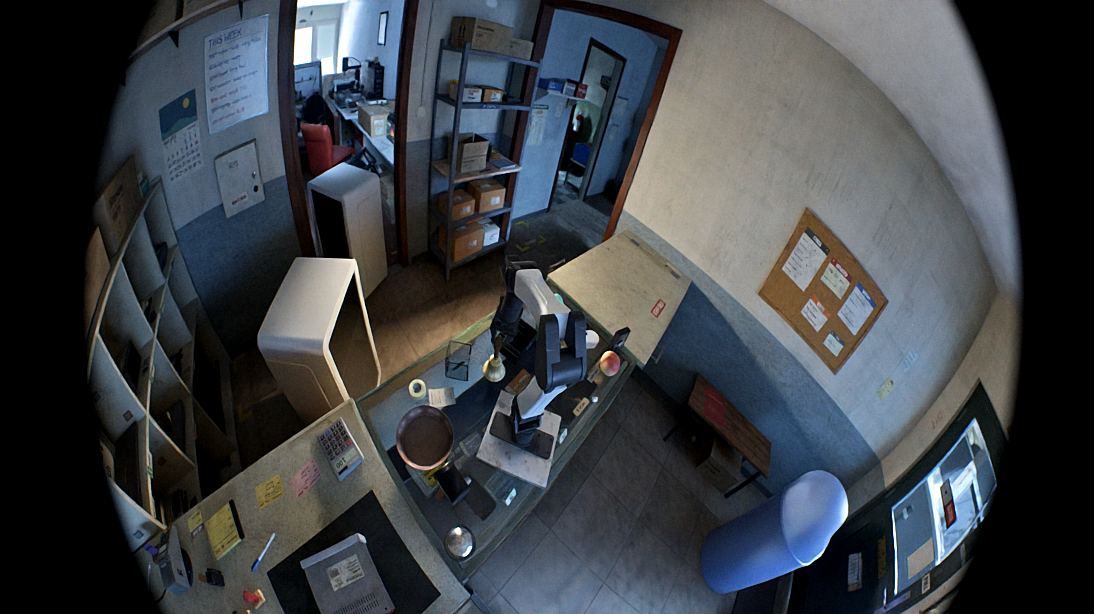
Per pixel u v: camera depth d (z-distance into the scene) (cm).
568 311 54.5
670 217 183.7
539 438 81.1
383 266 219.0
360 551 42.6
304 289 95.6
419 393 78.9
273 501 40.8
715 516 166.5
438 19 147.3
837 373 124.5
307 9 345.9
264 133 93.7
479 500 79.8
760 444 166.6
